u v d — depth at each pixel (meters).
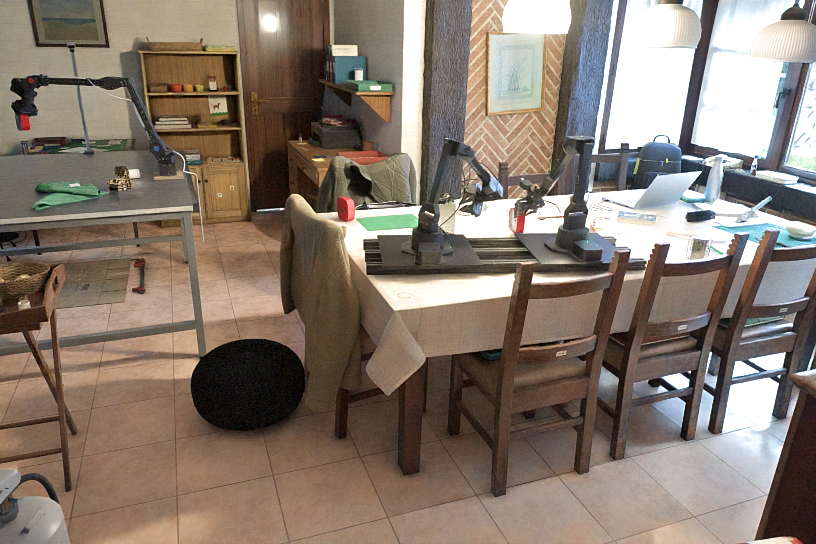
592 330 2.364
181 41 5.105
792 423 1.662
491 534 2.127
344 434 2.607
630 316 2.408
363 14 4.631
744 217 3.059
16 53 4.746
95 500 2.237
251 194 5.746
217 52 4.927
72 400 2.829
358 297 2.336
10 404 2.788
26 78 3.182
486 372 2.282
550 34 4.222
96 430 2.624
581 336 2.356
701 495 2.333
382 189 3.592
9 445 2.517
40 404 2.794
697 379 2.552
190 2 5.027
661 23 2.407
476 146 4.334
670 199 3.374
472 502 2.271
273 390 2.544
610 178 4.695
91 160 3.817
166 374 3.060
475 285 2.247
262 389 2.528
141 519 2.155
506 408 2.189
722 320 2.655
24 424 2.437
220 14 5.133
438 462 2.478
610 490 2.348
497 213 3.162
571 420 2.338
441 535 2.118
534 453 2.546
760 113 4.260
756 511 2.260
